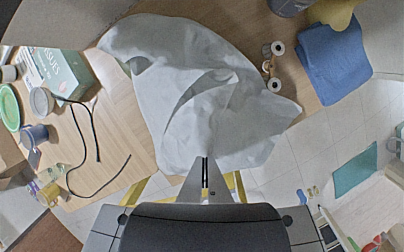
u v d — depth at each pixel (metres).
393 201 1.349
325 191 1.343
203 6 0.266
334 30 0.230
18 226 1.285
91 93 0.461
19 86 0.476
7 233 1.100
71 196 0.622
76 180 0.583
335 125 1.141
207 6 0.266
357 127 1.123
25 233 1.320
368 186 1.285
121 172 0.540
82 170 0.560
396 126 1.059
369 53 0.270
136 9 0.275
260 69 0.294
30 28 0.149
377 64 0.260
